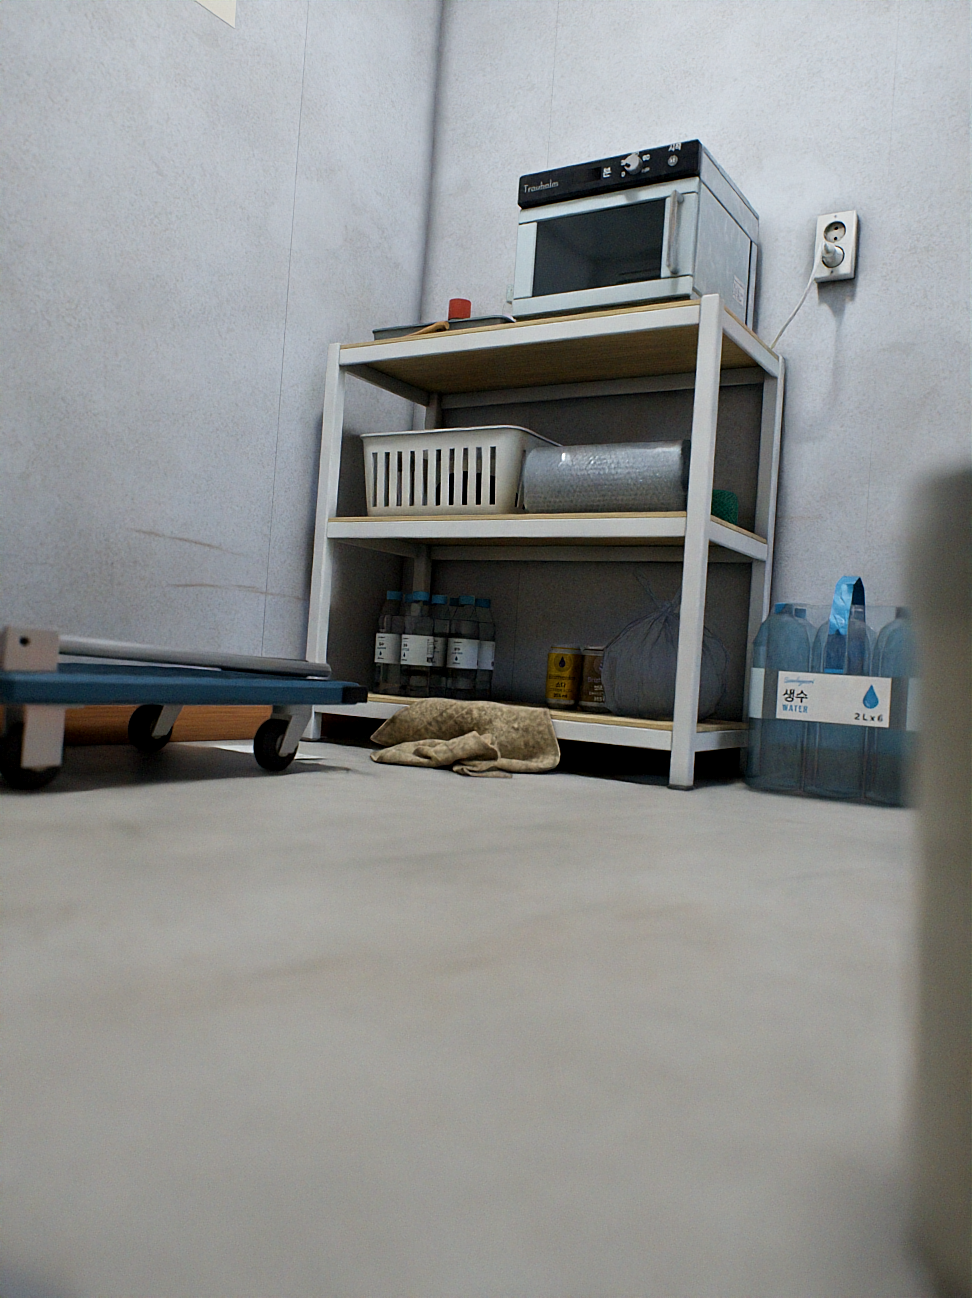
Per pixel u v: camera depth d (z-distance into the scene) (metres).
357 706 2.010
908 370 1.877
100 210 1.703
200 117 1.868
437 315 2.425
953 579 0.323
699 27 2.120
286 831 1.048
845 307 1.941
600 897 0.844
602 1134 0.415
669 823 1.288
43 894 0.731
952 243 1.849
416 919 0.733
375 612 2.362
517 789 1.528
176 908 0.718
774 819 1.392
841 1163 0.404
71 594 1.693
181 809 1.139
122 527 1.770
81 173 1.670
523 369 2.132
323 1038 0.497
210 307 1.910
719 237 1.826
